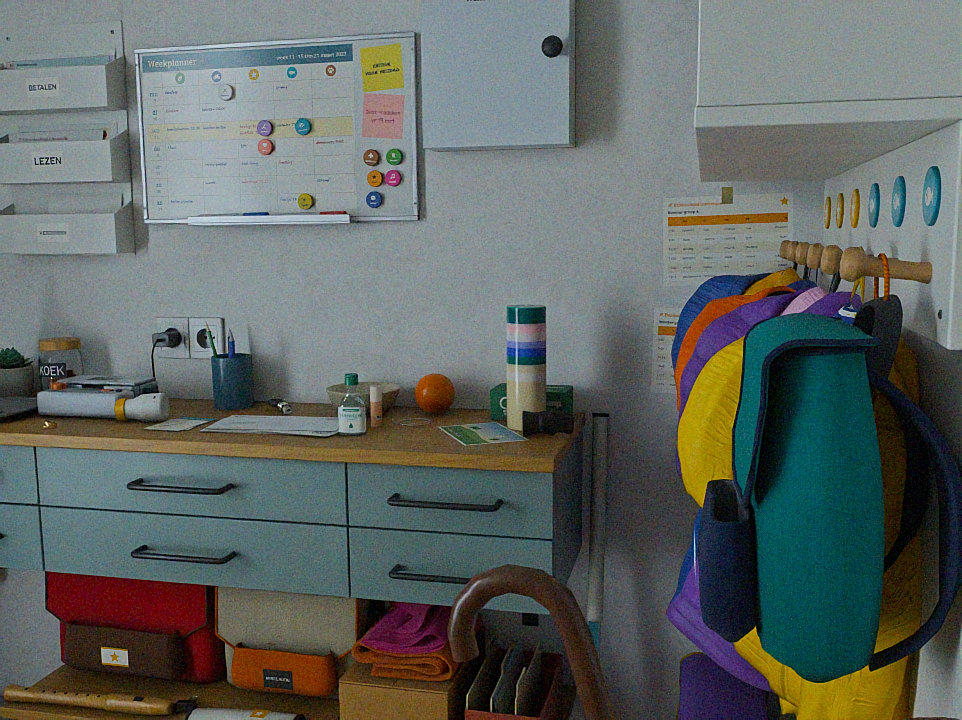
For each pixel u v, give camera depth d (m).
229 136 1.729
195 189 1.759
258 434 1.495
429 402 1.619
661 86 1.551
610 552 1.679
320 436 1.476
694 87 1.540
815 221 1.524
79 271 1.855
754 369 0.781
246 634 1.677
